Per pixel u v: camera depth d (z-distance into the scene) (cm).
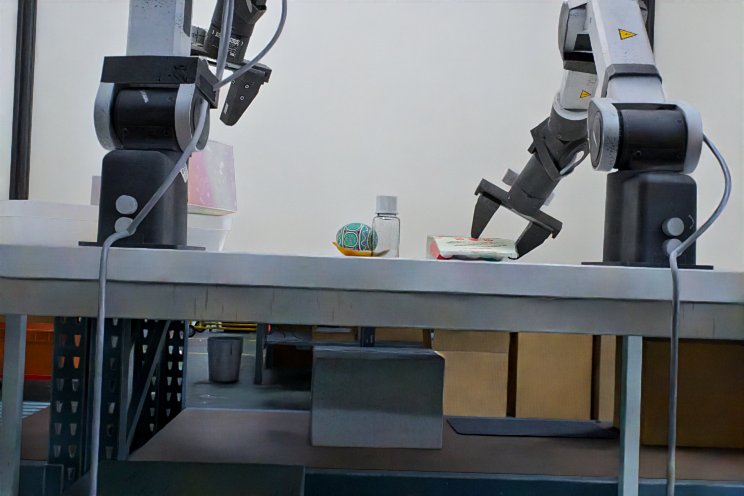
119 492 102.2
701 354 231.0
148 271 68.9
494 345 418.1
